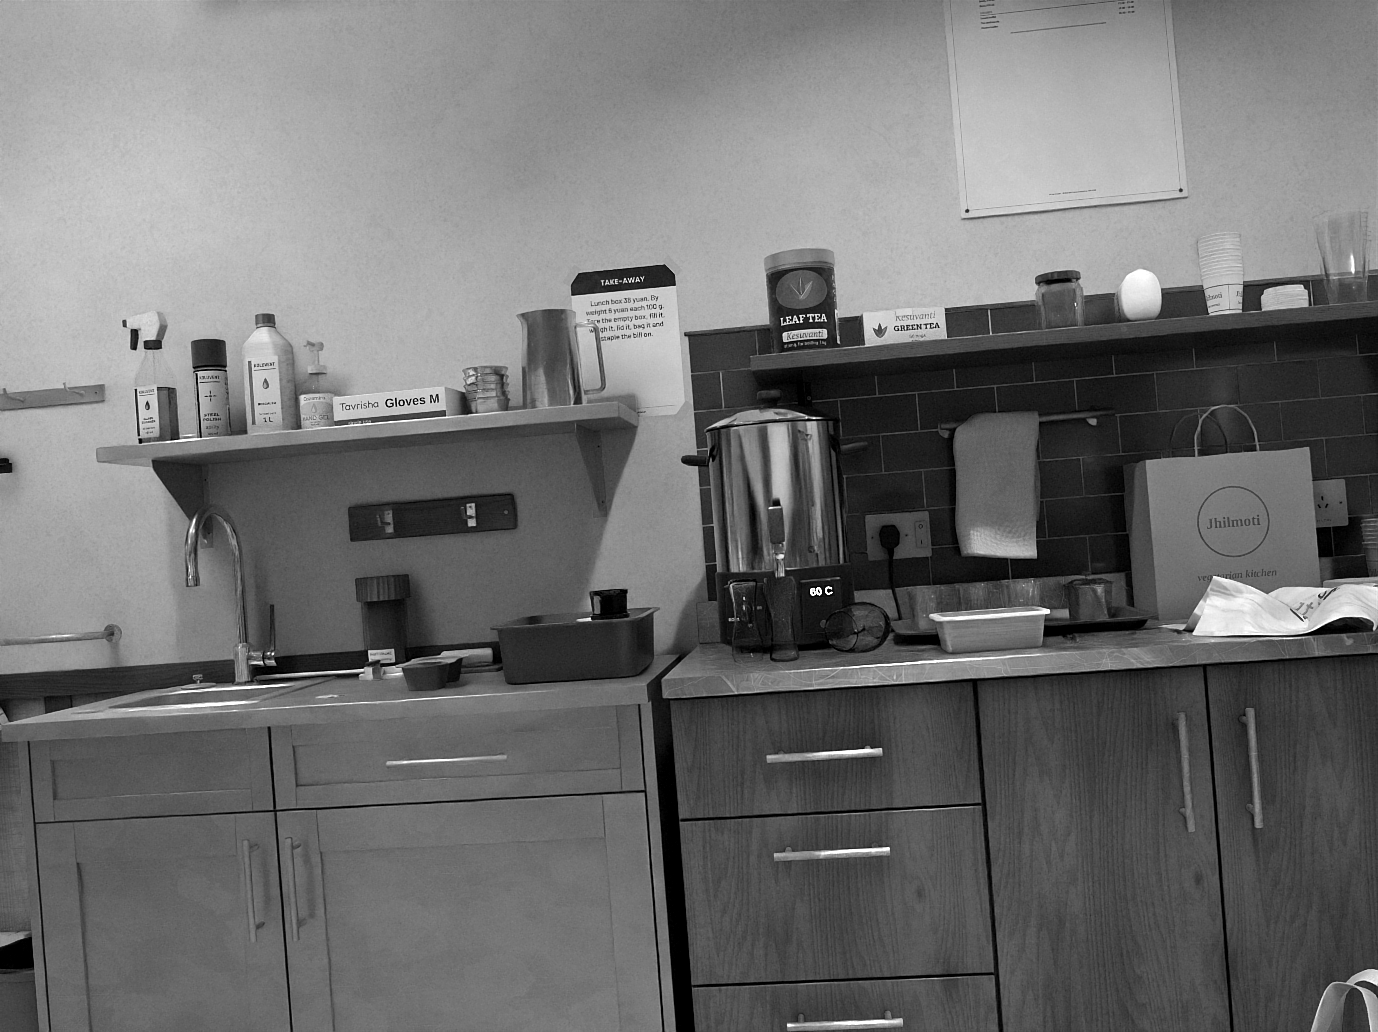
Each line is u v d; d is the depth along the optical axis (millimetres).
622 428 2557
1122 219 2459
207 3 2655
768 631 2186
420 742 2130
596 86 2568
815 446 2206
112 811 2178
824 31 2521
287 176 2634
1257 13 2435
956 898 1899
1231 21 2440
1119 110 2456
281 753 2147
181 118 2659
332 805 2137
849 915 1915
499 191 2587
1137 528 2342
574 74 2573
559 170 2574
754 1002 1928
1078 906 1880
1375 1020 1473
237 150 2646
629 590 2552
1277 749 1853
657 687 2167
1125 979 1872
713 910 1936
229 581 2639
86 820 2190
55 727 2147
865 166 2511
